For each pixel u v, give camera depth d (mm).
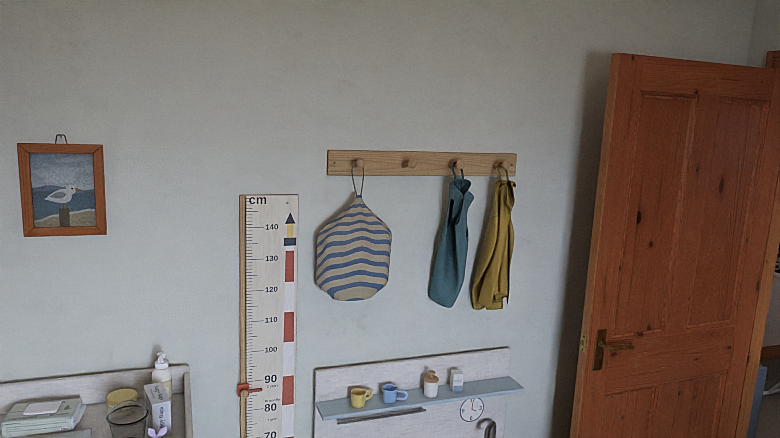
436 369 2044
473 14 1888
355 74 1789
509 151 2029
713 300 2227
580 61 2062
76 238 1603
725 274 2226
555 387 2301
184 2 1588
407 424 2044
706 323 2233
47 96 1517
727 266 2222
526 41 1973
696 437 2340
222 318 1786
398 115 1862
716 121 2048
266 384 1861
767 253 2320
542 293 2193
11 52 1472
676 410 2263
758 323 2379
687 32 2203
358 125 1823
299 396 1924
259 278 1789
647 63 1877
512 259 2117
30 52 1486
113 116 1579
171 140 1641
